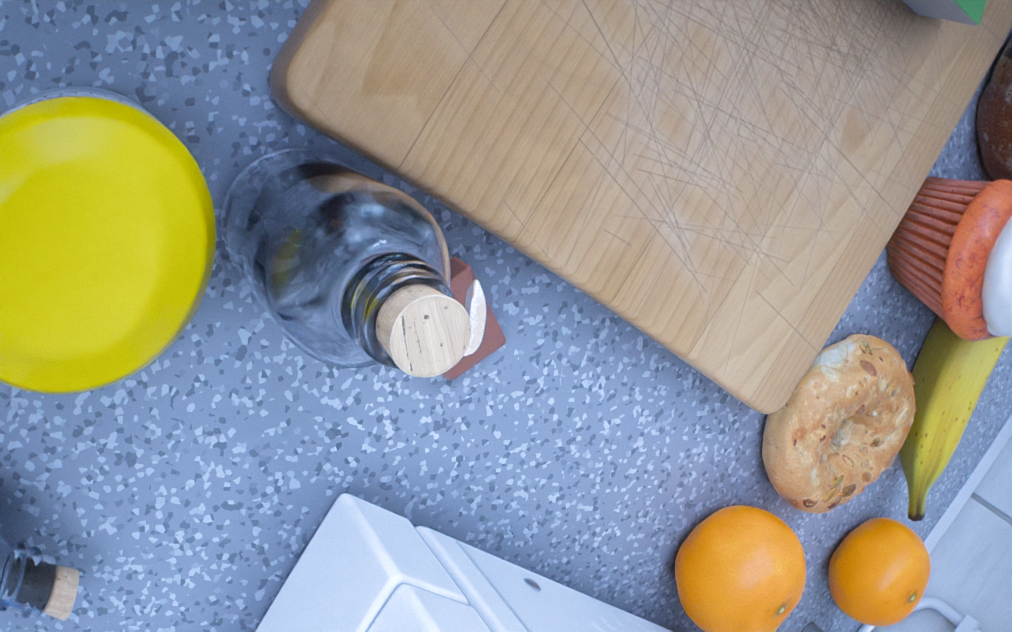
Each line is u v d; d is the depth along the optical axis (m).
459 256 0.244
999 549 0.463
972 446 0.466
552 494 0.316
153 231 0.142
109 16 0.160
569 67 0.202
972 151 0.326
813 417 0.330
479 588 0.252
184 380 0.224
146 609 0.257
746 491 0.373
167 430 0.229
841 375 0.328
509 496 0.306
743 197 0.254
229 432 0.239
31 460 0.212
